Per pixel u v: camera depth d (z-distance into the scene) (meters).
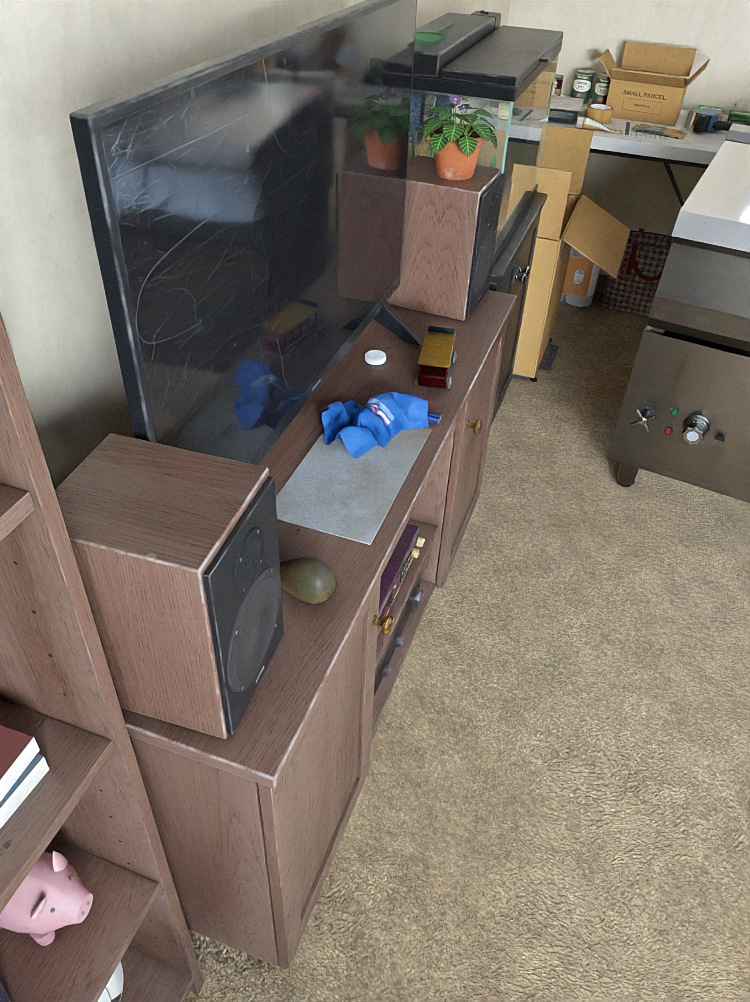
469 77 1.668
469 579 2.100
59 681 0.781
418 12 2.126
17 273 0.965
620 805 1.617
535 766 1.679
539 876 1.499
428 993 1.339
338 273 1.344
